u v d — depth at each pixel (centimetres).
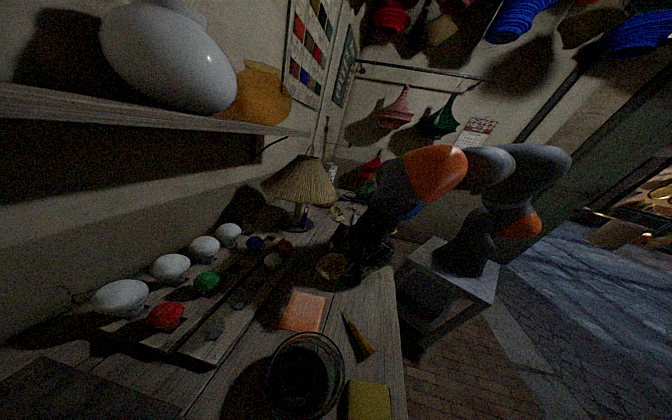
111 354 28.1
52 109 13.6
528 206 64.2
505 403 88.5
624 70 117.3
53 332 29.3
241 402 25.8
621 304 181.5
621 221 322.7
